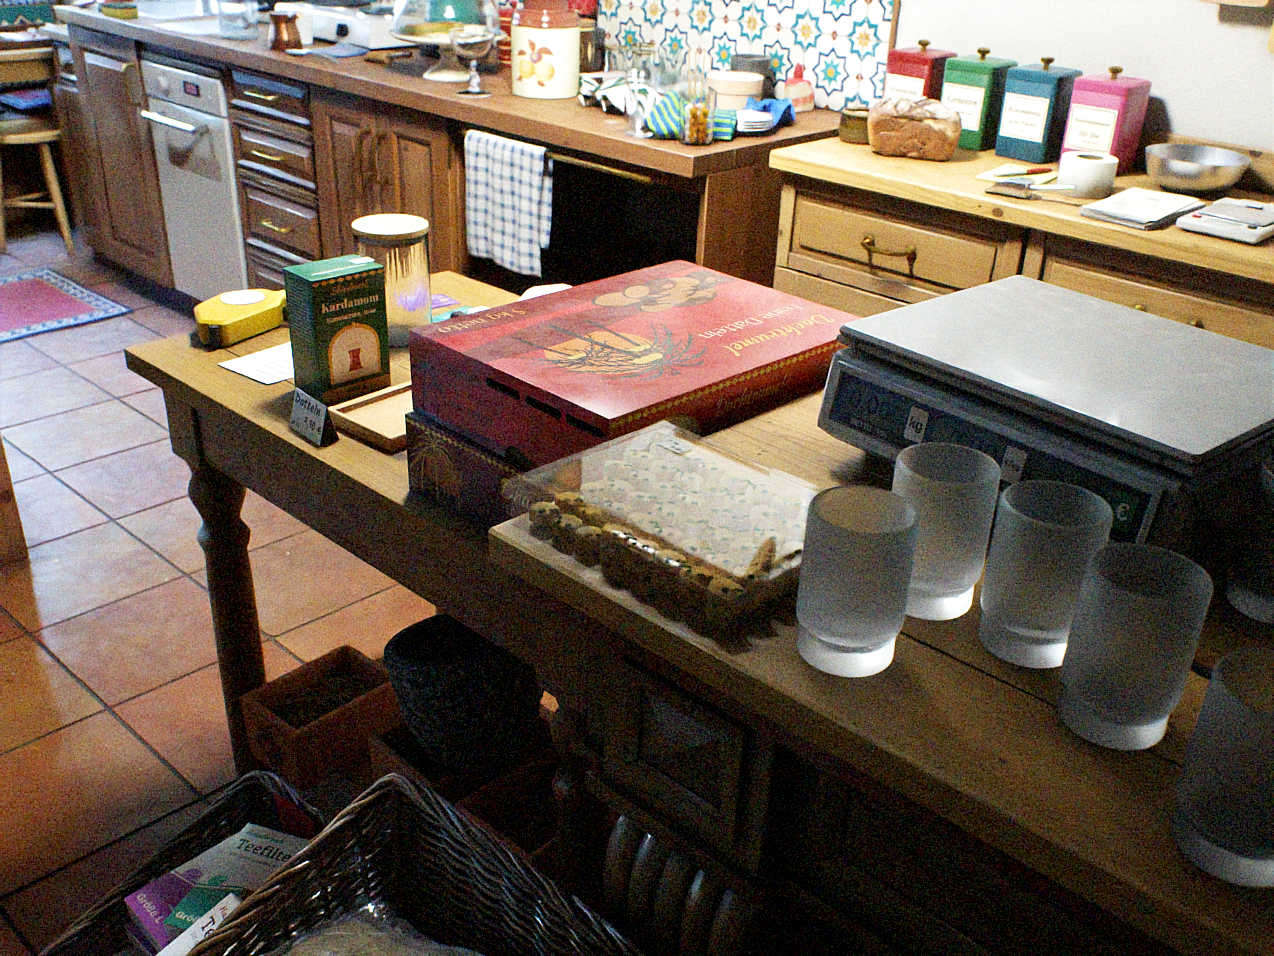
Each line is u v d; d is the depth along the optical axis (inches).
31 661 93.32
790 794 36.76
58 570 104.86
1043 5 92.73
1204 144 87.35
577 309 52.46
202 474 68.10
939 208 85.46
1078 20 91.31
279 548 109.36
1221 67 85.65
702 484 38.90
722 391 46.25
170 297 164.48
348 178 122.39
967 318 42.66
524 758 63.91
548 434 45.15
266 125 131.18
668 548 36.08
